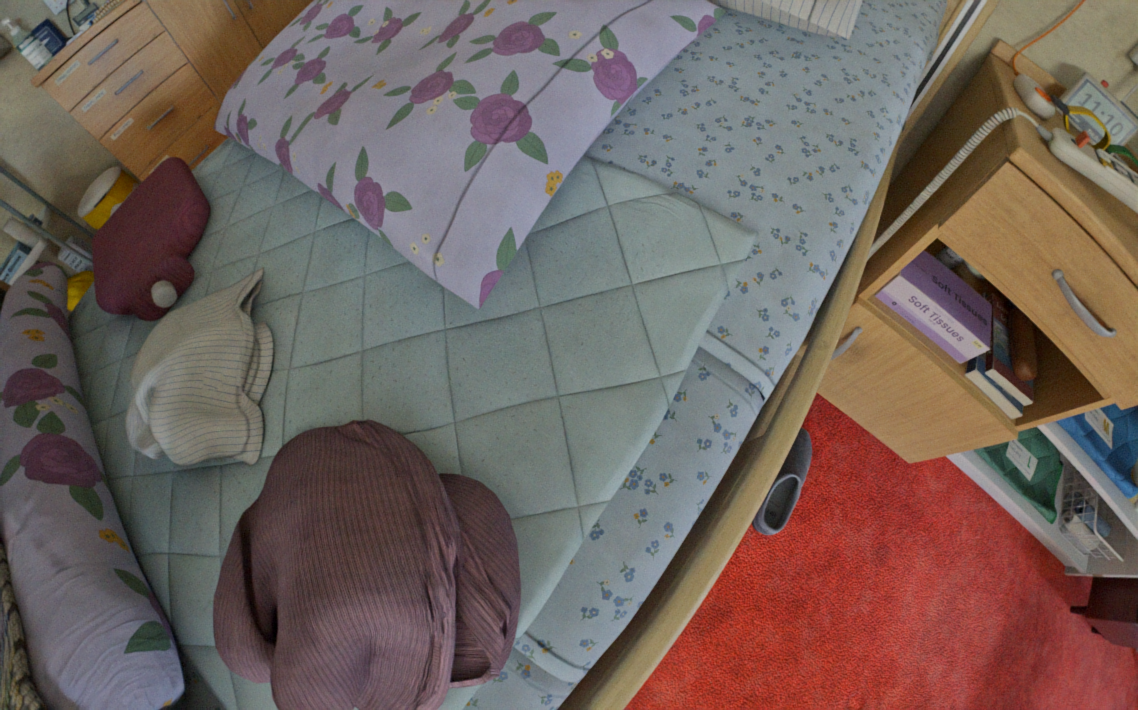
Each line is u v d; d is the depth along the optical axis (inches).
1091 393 12.96
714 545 10.98
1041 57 11.89
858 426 33.41
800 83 11.32
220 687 6.43
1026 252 11.50
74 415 7.44
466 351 10.19
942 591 26.81
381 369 10.02
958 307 18.86
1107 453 16.93
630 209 11.17
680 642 27.01
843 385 29.14
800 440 31.11
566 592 8.10
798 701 24.41
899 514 30.03
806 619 27.14
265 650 5.19
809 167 10.73
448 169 8.64
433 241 8.77
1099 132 10.08
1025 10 10.69
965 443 22.63
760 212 10.75
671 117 11.81
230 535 8.15
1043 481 26.20
